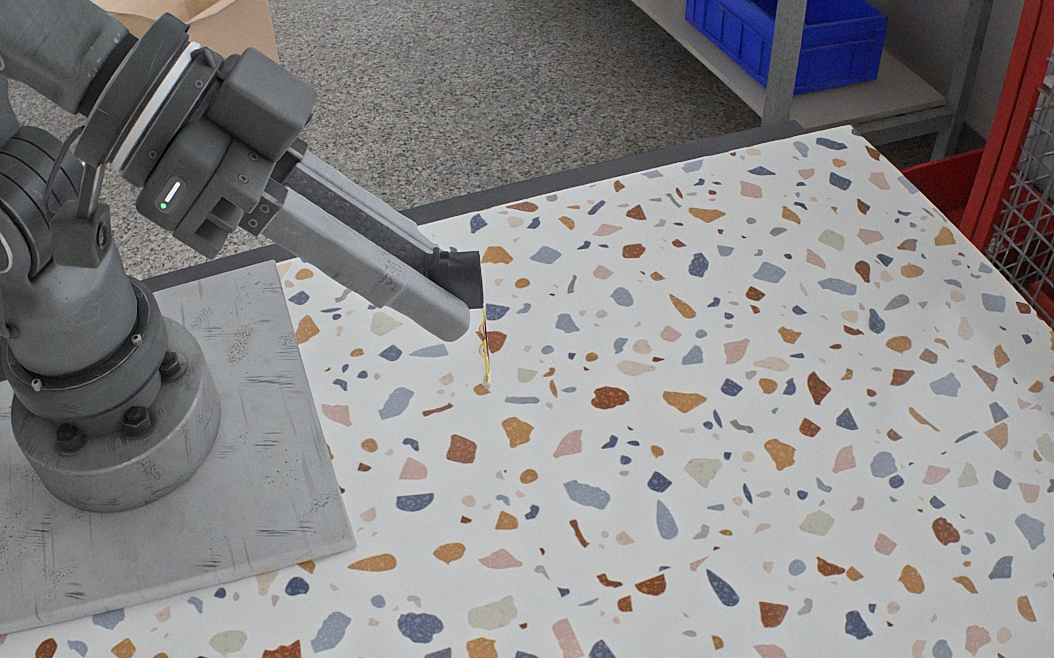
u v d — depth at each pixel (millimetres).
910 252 735
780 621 508
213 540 554
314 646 516
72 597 522
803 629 502
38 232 453
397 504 588
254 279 727
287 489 581
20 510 571
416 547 564
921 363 645
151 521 565
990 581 506
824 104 1865
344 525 559
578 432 622
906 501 559
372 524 578
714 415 625
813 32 1776
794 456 594
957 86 1836
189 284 728
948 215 1906
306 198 392
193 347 613
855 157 836
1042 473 560
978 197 1246
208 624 527
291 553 547
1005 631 479
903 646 484
